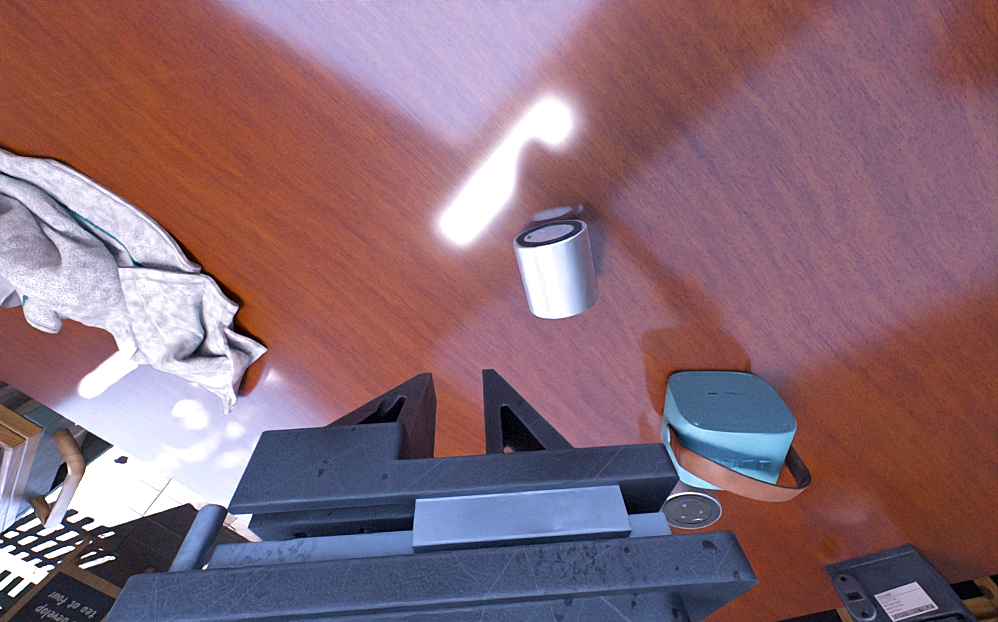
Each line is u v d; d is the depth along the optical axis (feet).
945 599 1.283
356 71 0.952
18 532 10.076
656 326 1.161
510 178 1.017
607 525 0.221
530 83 0.902
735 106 0.859
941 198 0.880
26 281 1.178
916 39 0.756
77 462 2.392
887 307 1.020
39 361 1.776
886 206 0.905
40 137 1.192
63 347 1.694
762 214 0.959
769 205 0.946
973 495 1.273
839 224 0.941
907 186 0.879
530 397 1.385
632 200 0.993
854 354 1.100
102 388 1.799
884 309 1.024
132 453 2.047
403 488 0.233
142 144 1.146
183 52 0.998
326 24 0.912
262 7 0.917
